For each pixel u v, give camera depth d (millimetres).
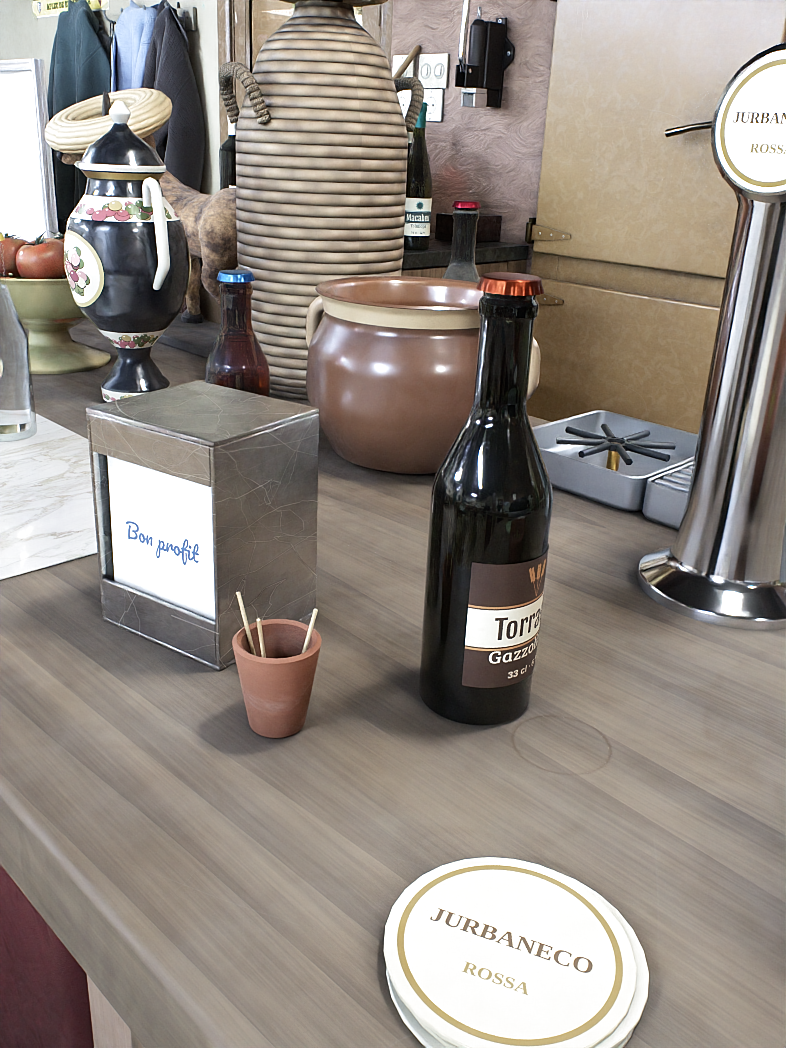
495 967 341
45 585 628
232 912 371
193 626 537
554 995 331
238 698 512
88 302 976
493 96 2477
